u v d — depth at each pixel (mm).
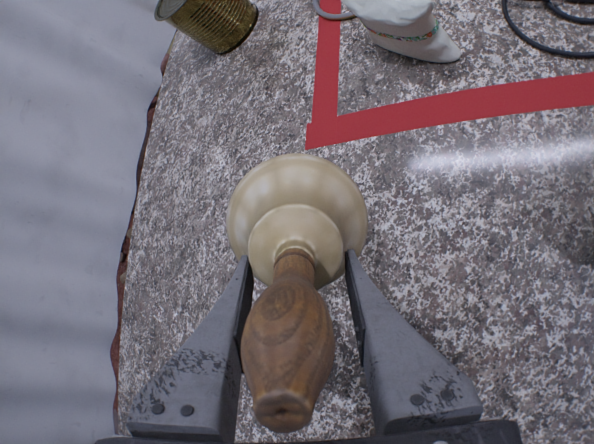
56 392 459
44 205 484
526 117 290
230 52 545
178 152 559
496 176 298
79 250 539
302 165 214
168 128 593
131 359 529
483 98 316
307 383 82
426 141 341
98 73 560
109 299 567
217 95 536
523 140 289
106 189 563
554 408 232
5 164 425
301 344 90
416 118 351
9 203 439
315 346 92
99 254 568
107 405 533
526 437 238
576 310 240
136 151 626
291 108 445
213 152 510
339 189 214
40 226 485
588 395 220
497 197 295
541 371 245
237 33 517
